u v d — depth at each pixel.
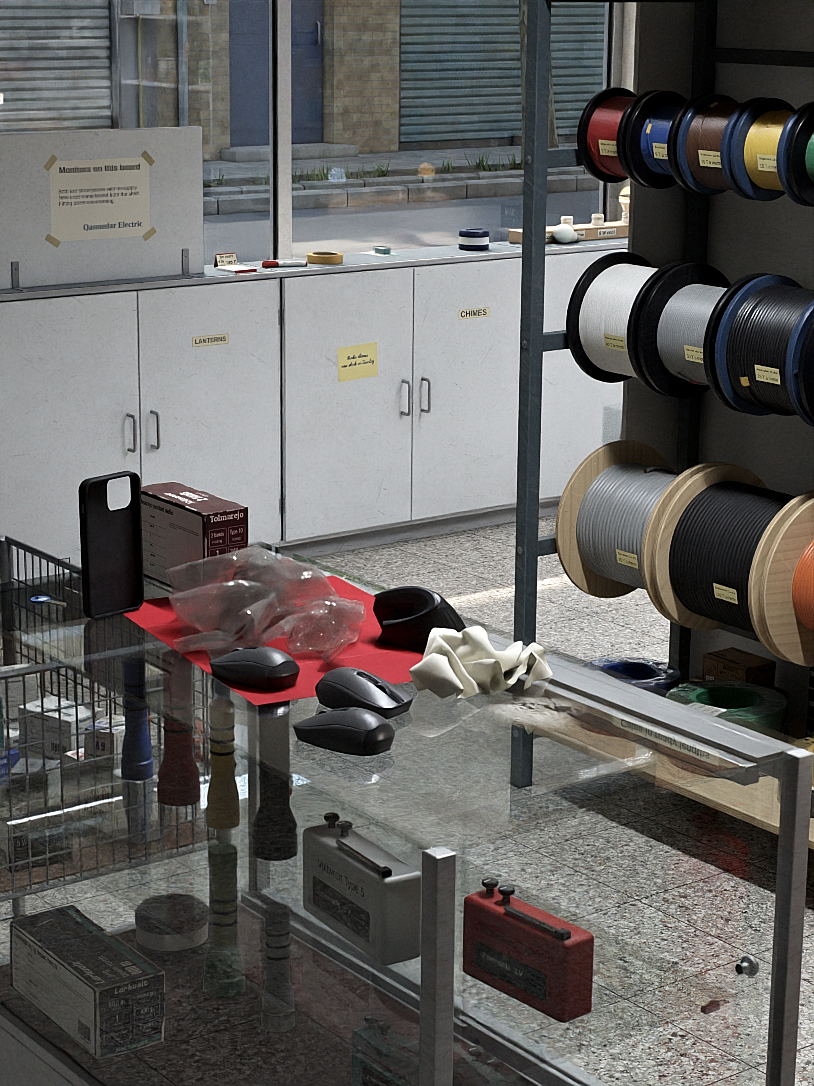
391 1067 2.456
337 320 6.435
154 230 6.117
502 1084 2.288
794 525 4.196
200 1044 2.626
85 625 3.401
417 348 6.629
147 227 6.103
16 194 5.850
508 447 6.919
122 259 6.077
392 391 6.605
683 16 4.692
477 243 6.787
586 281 4.550
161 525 2.715
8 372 5.840
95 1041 2.583
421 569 6.507
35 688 3.386
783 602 4.221
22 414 5.890
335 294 6.412
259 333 6.284
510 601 6.185
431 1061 1.972
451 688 2.299
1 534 5.925
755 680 4.701
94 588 2.586
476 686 2.315
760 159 4.113
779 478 4.725
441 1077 1.979
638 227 4.737
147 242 6.113
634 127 4.360
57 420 5.956
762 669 4.708
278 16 6.896
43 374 5.903
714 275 4.464
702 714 2.303
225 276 6.193
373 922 2.276
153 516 2.729
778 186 4.139
